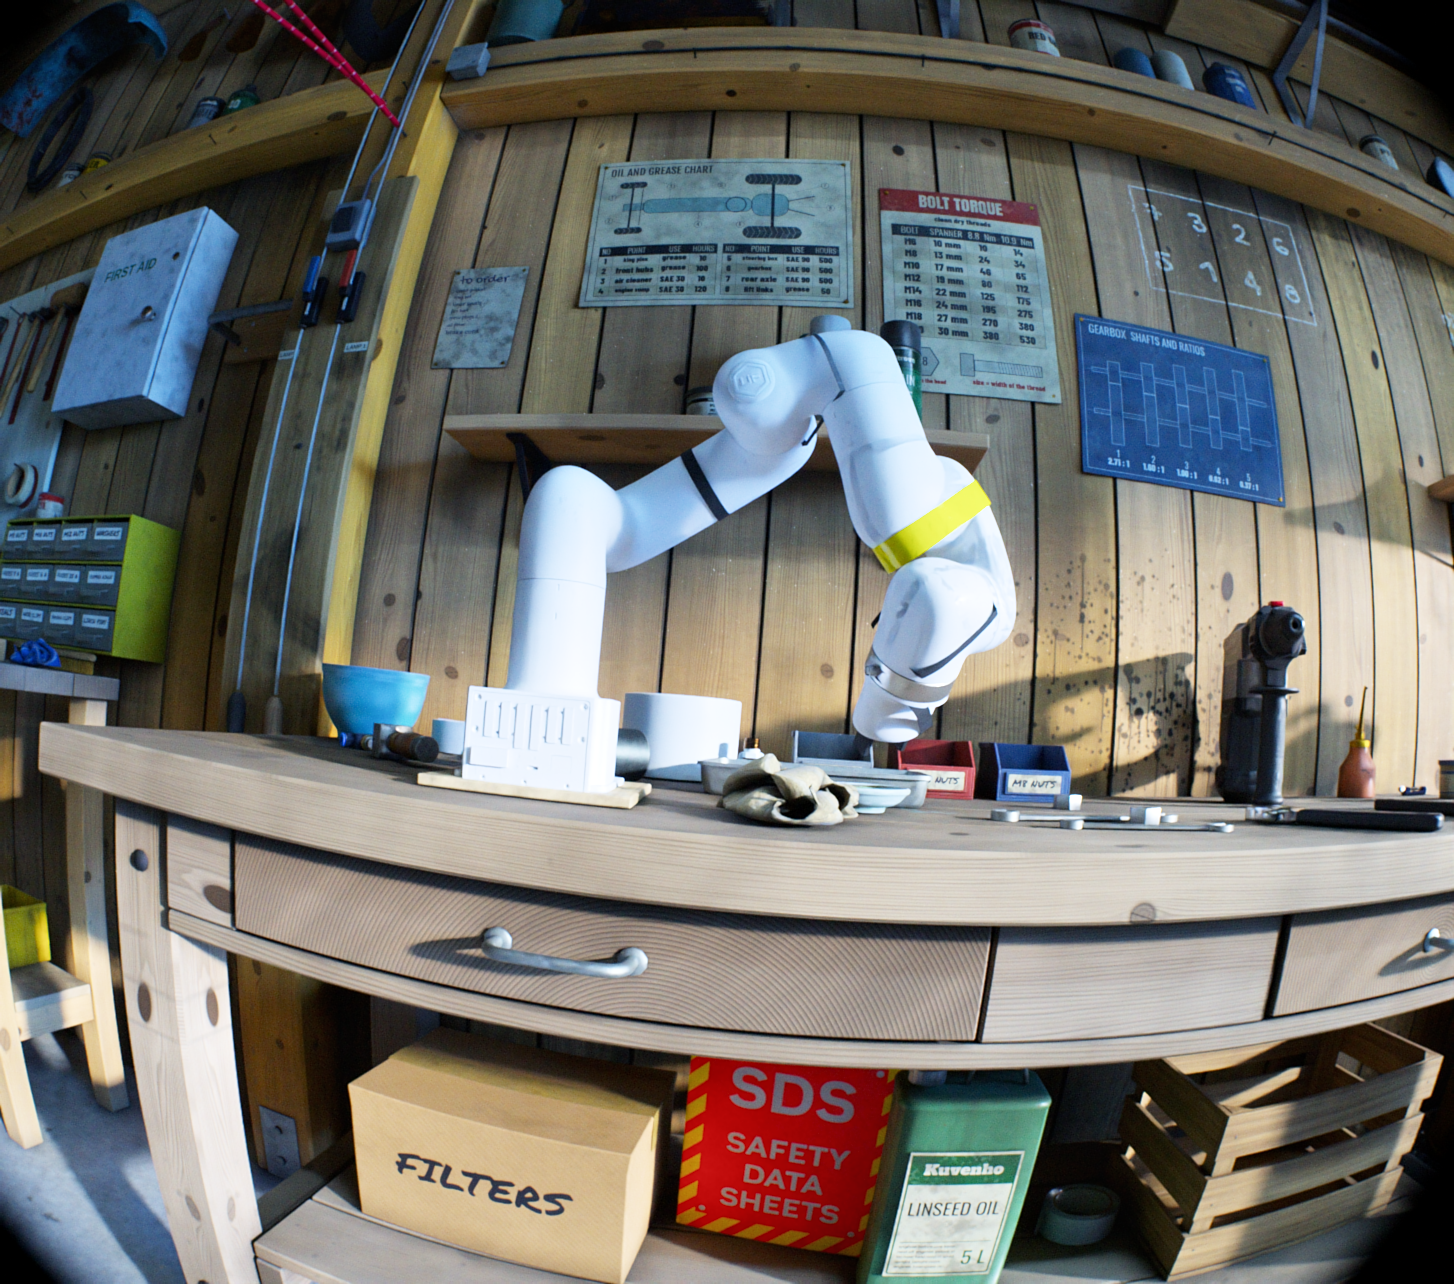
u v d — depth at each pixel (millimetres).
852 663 1285
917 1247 699
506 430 1223
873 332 1341
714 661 1308
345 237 1269
